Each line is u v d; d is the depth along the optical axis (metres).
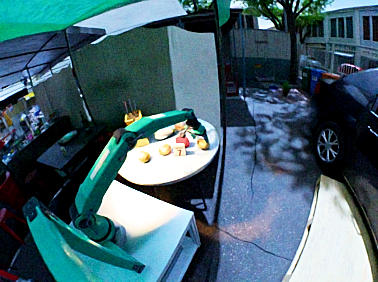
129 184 1.642
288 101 3.151
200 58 1.454
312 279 0.350
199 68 1.521
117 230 0.483
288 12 2.926
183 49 1.429
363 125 0.586
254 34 4.429
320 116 1.285
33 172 1.336
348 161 0.772
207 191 1.420
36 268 0.513
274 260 0.673
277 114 2.609
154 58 1.561
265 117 2.569
